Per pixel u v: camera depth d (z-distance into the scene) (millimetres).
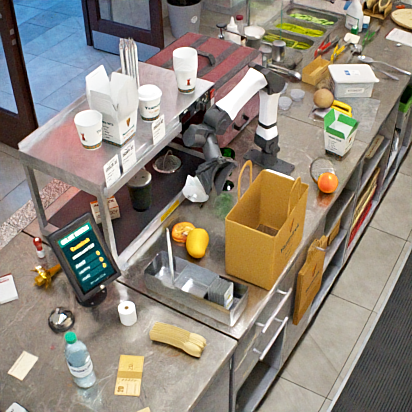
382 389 2548
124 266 1938
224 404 1951
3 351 1696
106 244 1759
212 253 1981
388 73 2829
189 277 1892
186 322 1776
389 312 2870
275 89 2031
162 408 1560
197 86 2042
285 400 2535
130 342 1724
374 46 3040
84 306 1822
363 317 2855
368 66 2686
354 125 2231
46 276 1880
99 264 1743
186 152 2314
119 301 1838
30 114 3616
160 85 2053
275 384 2599
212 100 2095
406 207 3426
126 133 1783
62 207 2093
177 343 1681
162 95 2005
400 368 2626
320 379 2608
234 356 1806
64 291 1870
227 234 1791
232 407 2033
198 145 1959
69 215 2062
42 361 1673
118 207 2020
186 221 2094
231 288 1755
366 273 3064
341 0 3493
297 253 1972
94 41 4876
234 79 2248
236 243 1798
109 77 2071
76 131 1865
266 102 2089
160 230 2064
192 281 1891
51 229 2018
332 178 2138
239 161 2333
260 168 2299
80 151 1787
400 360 2660
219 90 2177
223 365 1689
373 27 3214
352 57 2946
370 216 3177
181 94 2006
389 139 2968
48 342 1723
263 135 2185
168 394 1593
